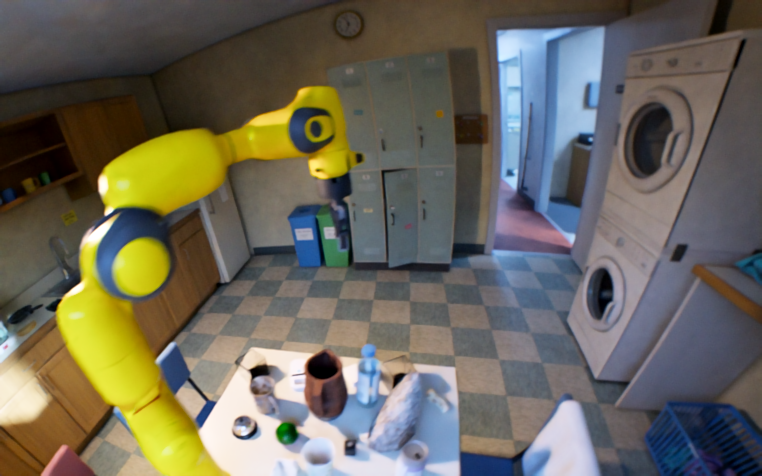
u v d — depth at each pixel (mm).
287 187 3067
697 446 583
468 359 1638
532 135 2555
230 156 531
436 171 1942
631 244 818
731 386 510
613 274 948
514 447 1121
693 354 600
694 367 613
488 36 1342
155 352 2484
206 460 636
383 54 1845
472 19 1328
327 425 832
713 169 387
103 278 344
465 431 1305
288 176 2982
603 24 849
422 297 2246
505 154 3773
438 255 2343
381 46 1807
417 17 1520
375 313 2273
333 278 2855
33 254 2074
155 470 1717
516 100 4567
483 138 1859
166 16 1475
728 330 468
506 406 1301
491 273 2192
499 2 1146
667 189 563
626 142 732
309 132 465
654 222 660
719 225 441
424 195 2106
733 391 499
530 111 2419
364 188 2319
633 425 842
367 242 2611
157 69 2690
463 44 1488
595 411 1010
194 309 3041
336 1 1686
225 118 2841
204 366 2371
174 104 2943
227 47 2325
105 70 2139
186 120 3023
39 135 1936
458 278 2286
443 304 2102
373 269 2776
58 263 2172
